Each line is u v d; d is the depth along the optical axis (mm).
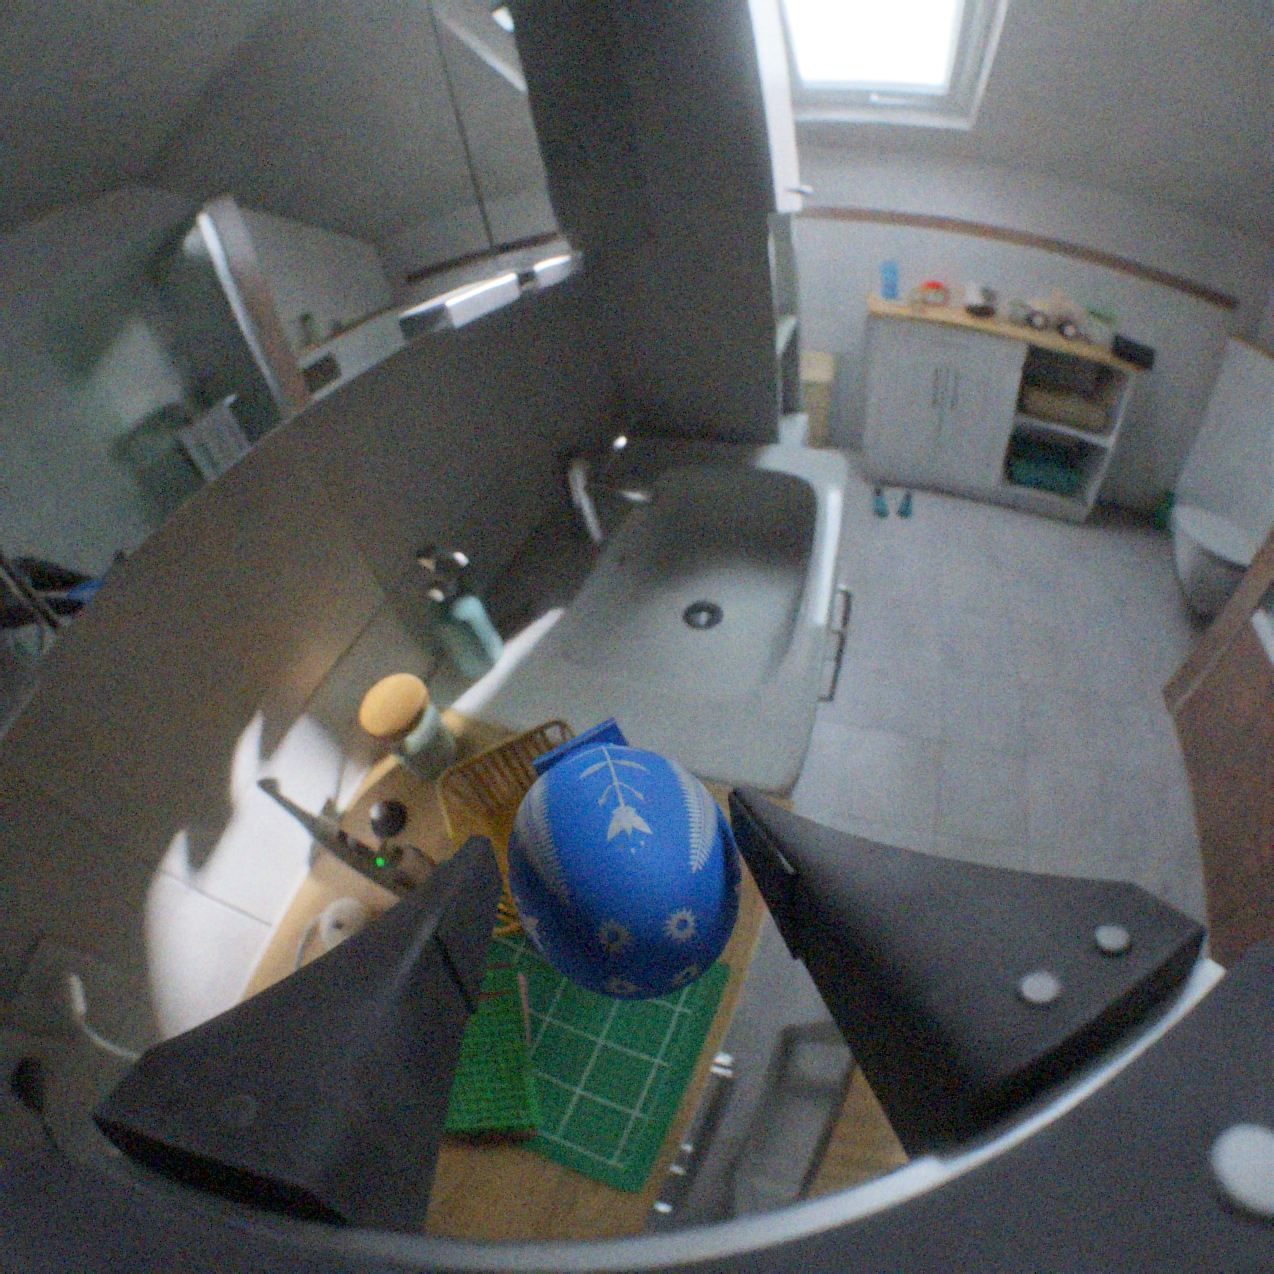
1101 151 779
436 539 629
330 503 463
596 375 914
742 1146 772
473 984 72
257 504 382
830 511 758
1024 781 1215
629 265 770
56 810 217
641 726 555
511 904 438
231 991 368
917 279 1722
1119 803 1067
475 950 78
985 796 1222
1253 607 774
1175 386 1361
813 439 2142
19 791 188
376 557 540
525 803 118
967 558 1861
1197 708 1022
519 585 751
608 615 803
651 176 622
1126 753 1158
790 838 79
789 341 1118
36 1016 158
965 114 970
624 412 1028
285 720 452
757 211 622
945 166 1258
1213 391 1231
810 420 2068
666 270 758
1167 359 1305
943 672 1528
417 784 546
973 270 1562
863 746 1418
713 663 775
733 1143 781
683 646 808
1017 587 1709
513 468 749
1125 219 999
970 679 1488
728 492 928
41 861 199
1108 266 1194
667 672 777
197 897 346
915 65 835
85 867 237
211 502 335
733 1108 841
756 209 619
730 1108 842
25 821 190
